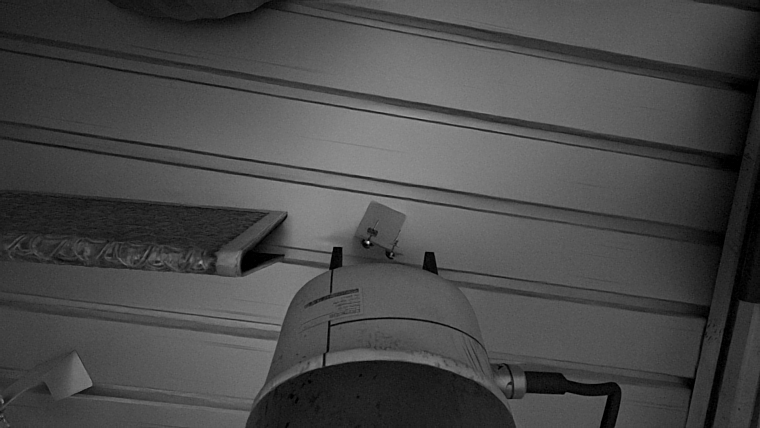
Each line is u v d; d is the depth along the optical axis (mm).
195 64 232
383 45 238
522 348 258
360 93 240
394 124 242
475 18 240
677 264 260
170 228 178
